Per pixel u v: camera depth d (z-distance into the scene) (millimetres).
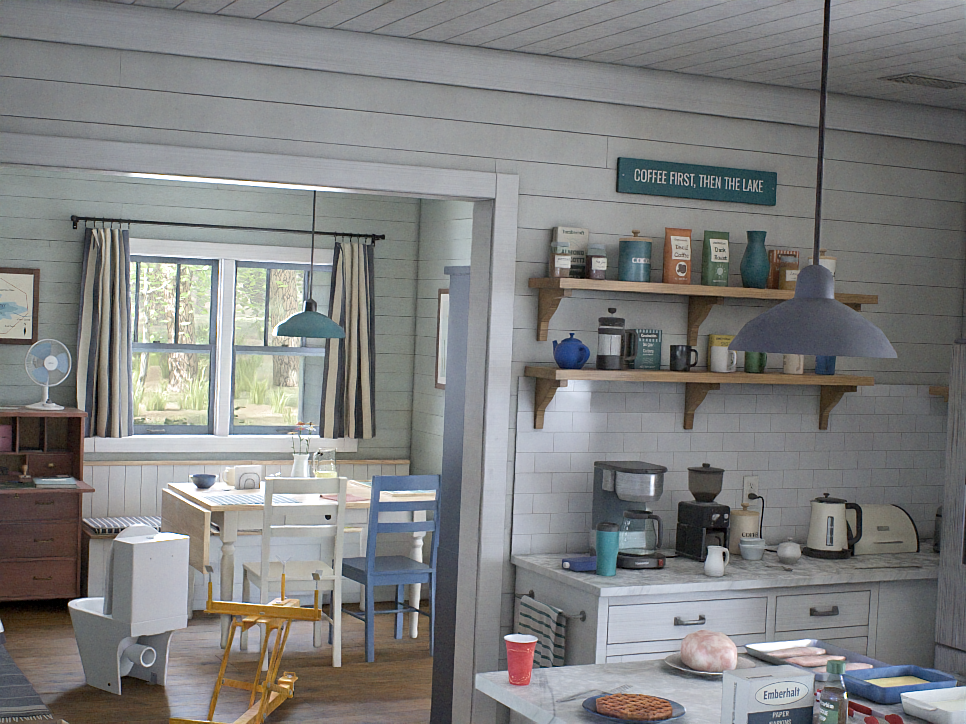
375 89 5116
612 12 4557
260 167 4935
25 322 8549
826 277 3321
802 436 5970
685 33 4842
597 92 5469
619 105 5535
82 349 8625
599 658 4900
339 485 7359
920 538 6269
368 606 7543
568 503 5521
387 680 7195
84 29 4663
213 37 4843
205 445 9047
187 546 6824
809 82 5711
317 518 7878
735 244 5792
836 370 6038
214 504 7593
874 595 5390
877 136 6067
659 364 5613
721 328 5783
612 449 5590
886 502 6177
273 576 7325
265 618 6245
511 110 5344
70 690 6739
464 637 5459
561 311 5475
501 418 5369
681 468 5728
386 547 9084
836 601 5315
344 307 9245
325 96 5040
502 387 5364
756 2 4317
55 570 8279
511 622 5454
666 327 5674
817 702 3479
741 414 5836
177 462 8934
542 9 4558
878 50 4976
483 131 5301
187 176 4851
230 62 4892
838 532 5637
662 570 5231
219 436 9104
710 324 5760
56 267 8627
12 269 8497
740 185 5764
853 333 3215
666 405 5683
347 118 5078
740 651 5145
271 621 6240
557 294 5299
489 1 4473
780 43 4937
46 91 4643
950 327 6289
